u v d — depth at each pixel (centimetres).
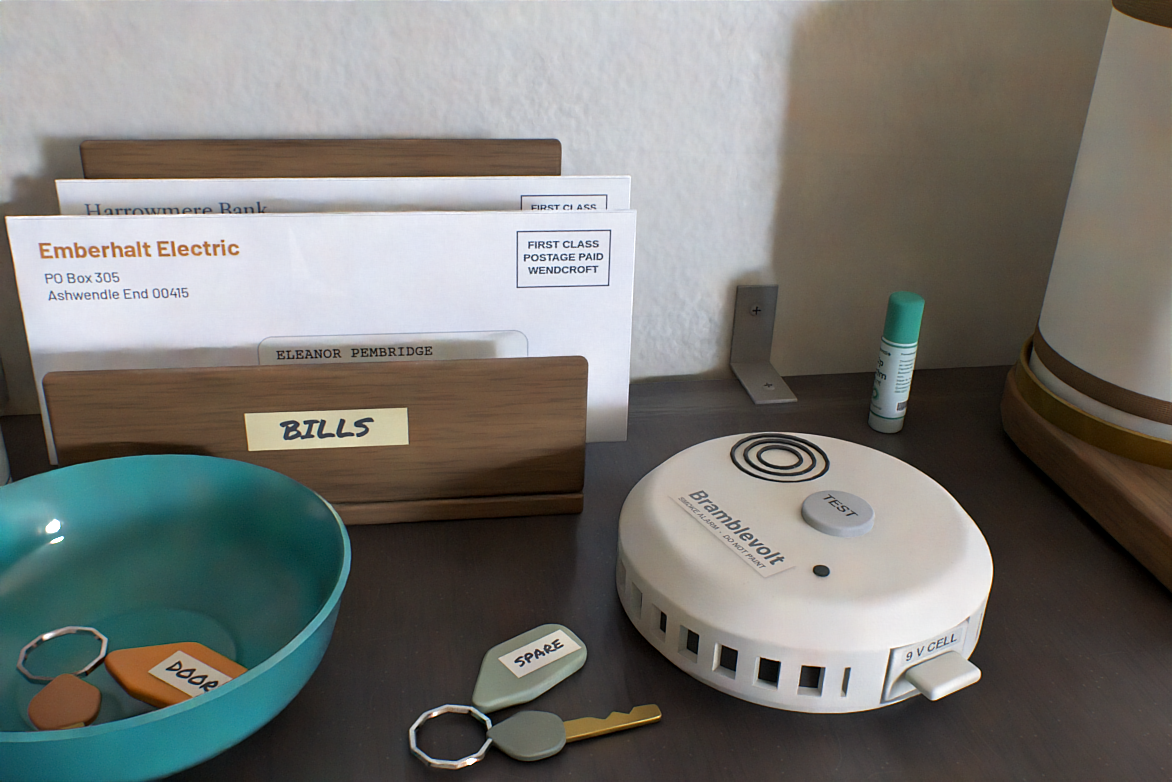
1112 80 45.5
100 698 34.1
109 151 47.4
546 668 38.2
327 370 43.0
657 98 53.7
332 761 34.9
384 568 43.7
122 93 49.4
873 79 55.2
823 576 37.1
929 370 61.2
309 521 39.6
